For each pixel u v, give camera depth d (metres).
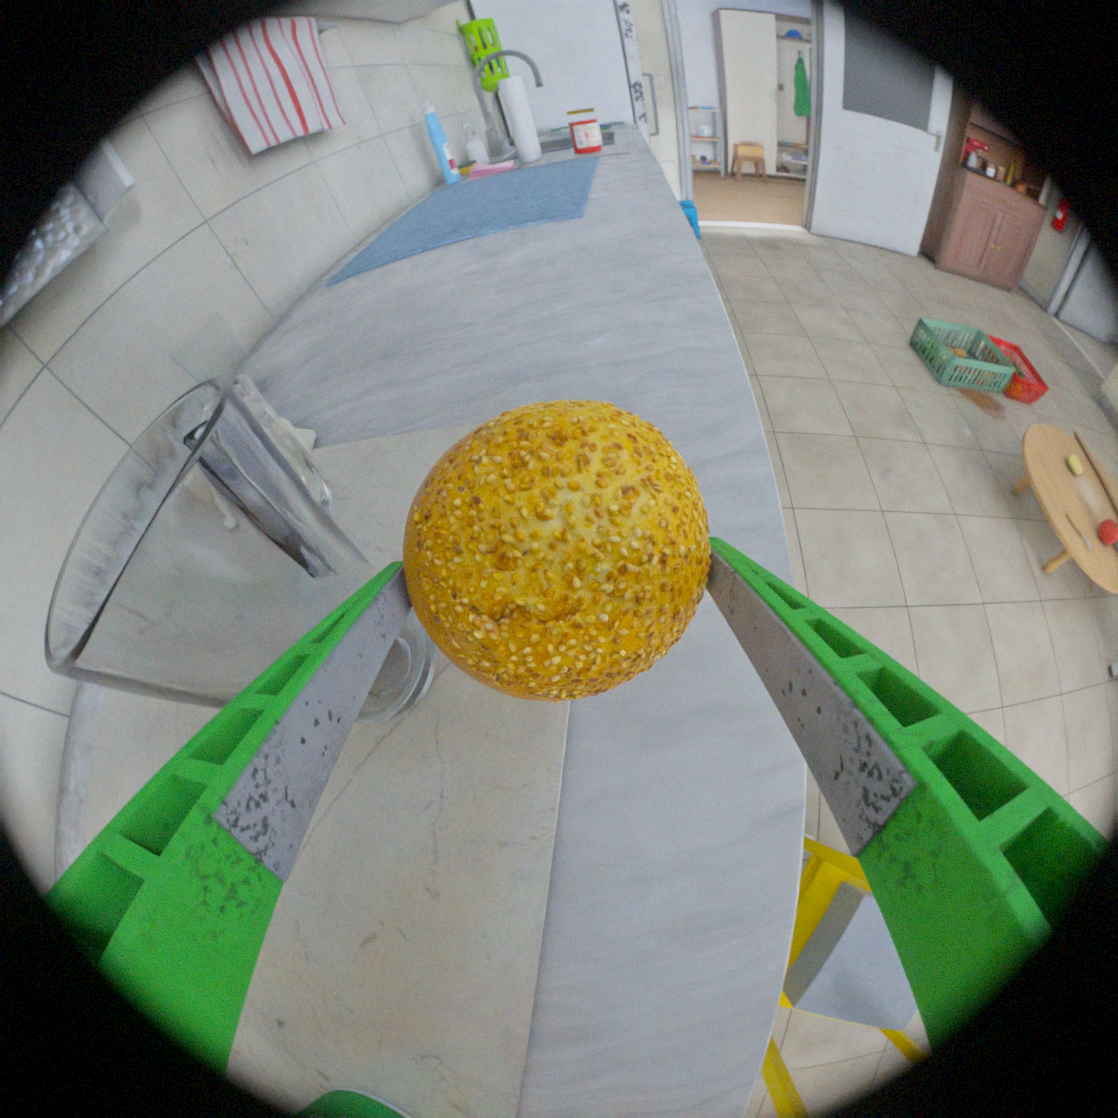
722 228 2.238
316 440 0.261
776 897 0.095
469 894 0.112
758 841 0.106
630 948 0.097
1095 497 0.621
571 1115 0.058
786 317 1.589
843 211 1.815
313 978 0.095
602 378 0.224
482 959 0.099
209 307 0.347
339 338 0.348
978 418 1.120
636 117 1.086
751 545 0.158
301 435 0.247
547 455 0.071
